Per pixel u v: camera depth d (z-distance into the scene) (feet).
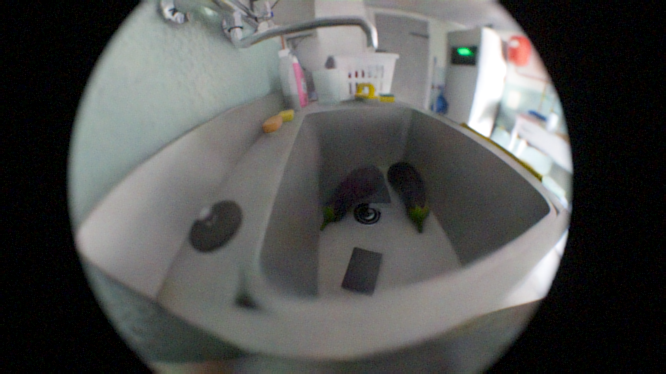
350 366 0.261
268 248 0.403
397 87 5.057
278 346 0.167
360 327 0.186
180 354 0.175
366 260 0.960
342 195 1.265
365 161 1.948
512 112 2.530
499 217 0.500
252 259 0.322
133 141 0.235
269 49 1.408
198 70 0.478
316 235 1.231
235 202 0.475
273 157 0.760
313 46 2.932
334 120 1.628
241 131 0.828
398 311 0.194
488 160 0.587
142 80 0.218
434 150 1.169
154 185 0.287
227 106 0.755
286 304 0.235
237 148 0.782
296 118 1.429
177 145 0.381
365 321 0.193
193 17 0.317
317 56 3.108
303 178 1.038
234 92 0.812
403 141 1.716
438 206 1.153
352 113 1.572
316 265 1.036
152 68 0.239
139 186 0.235
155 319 0.175
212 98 0.615
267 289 0.262
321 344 0.169
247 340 0.171
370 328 0.181
